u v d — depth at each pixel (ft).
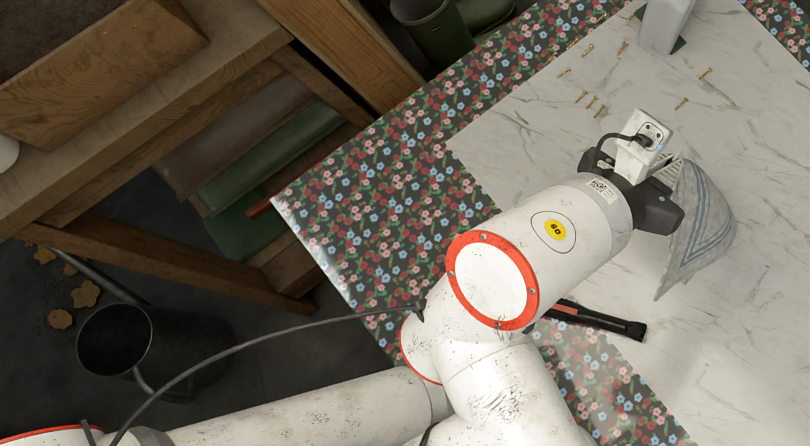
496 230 1.664
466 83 4.021
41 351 6.222
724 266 3.754
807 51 4.063
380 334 3.680
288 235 5.855
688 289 3.725
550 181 3.871
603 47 4.064
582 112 3.968
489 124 3.952
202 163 5.438
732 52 4.054
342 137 6.062
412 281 3.747
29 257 6.422
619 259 3.765
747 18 4.106
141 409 1.654
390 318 3.700
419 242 3.798
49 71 3.277
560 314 3.590
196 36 3.637
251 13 3.764
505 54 4.064
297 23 3.787
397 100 4.773
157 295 6.339
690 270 3.328
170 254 4.731
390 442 2.692
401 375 2.783
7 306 6.319
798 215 3.820
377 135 3.947
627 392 3.606
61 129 3.522
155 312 5.545
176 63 3.674
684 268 3.249
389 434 2.669
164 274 4.684
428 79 6.839
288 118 5.573
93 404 6.111
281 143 5.868
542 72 4.028
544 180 3.872
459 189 3.869
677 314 3.693
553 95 3.993
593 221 1.876
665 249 3.777
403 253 3.784
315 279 5.946
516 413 1.826
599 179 1.999
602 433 3.558
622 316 3.692
